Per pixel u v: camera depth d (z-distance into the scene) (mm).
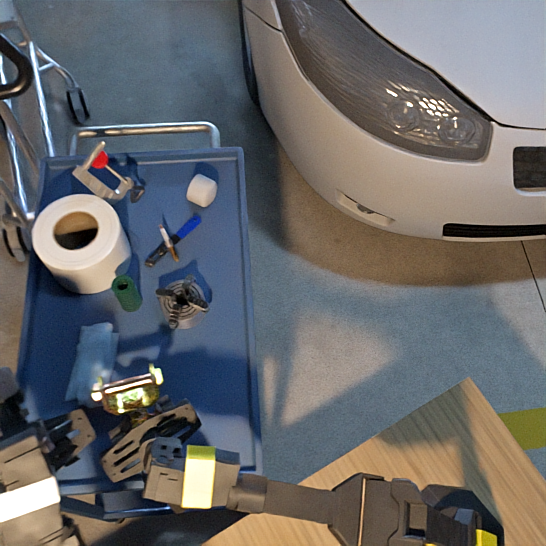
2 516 612
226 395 1038
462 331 1949
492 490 1161
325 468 1173
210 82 2384
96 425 1013
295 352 1909
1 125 2176
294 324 1950
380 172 1532
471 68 1363
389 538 763
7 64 2408
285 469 1755
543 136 1387
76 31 2491
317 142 1613
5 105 1394
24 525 620
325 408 1834
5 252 2045
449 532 859
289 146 1821
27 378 1043
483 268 2049
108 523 1685
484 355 1915
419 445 1195
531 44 1376
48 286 1121
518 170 1459
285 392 1853
